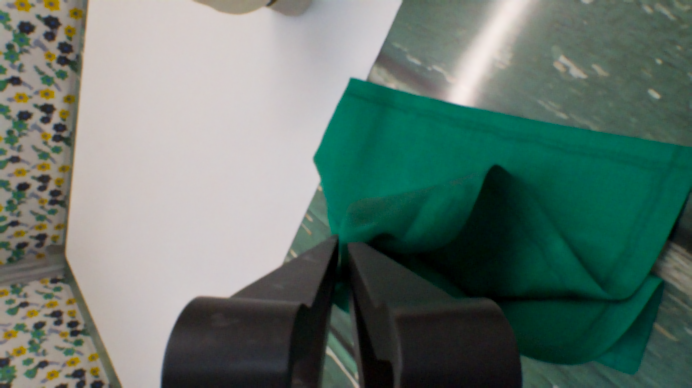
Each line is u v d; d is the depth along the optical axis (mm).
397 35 209
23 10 494
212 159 346
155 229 444
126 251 512
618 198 150
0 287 677
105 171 535
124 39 448
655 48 140
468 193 146
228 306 63
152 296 469
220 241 351
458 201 144
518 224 172
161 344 465
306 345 73
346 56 233
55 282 729
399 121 212
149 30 403
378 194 218
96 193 571
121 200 506
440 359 57
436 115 198
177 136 386
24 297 681
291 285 87
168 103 391
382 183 217
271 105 284
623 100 147
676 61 136
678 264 141
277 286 86
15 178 611
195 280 391
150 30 402
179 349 57
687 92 135
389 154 216
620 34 146
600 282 152
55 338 646
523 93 170
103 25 487
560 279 152
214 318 60
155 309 467
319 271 96
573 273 149
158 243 442
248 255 324
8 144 575
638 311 141
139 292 496
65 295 716
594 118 154
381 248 138
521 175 173
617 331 144
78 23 541
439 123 197
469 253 184
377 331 74
